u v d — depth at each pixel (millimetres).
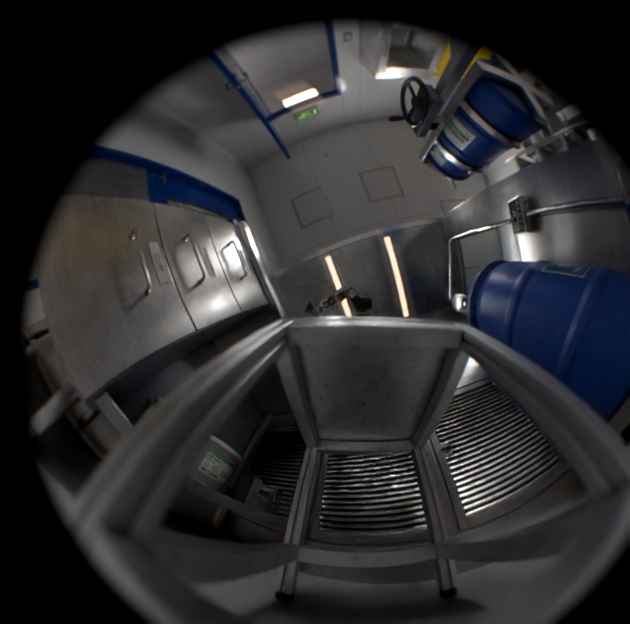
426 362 299
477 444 458
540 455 260
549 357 295
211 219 296
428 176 1292
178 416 59
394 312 1842
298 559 150
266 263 1673
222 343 743
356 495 470
